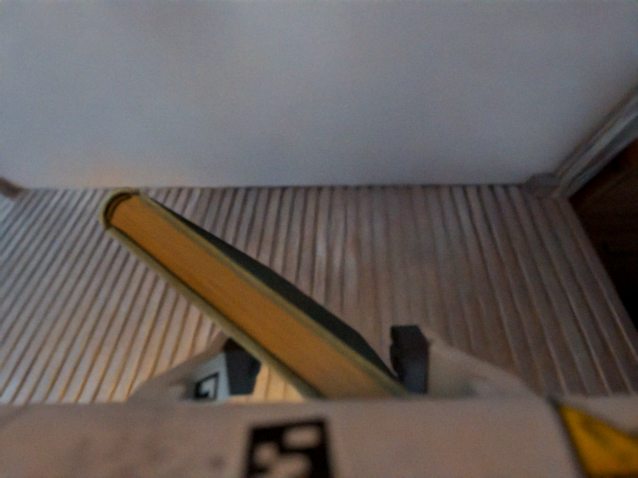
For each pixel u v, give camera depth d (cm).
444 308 50.2
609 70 40.3
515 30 37.0
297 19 37.6
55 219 69.0
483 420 5.0
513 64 40.6
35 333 53.9
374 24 37.5
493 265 52.4
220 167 63.6
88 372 49.1
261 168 63.0
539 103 45.4
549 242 53.9
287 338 9.0
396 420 5.1
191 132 55.5
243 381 9.3
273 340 9.0
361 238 58.2
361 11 36.4
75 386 47.6
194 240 9.9
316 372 8.7
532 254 53.4
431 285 51.5
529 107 46.1
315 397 8.2
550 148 52.9
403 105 47.4
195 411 5.5
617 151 47.8
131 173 67.4
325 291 52.7
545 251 54.1
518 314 48.0
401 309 49.7
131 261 60.2
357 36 38.9
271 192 68.8
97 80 47.2
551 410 5.2
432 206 60.8
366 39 39.2
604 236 71.7
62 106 52.1
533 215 57.6
